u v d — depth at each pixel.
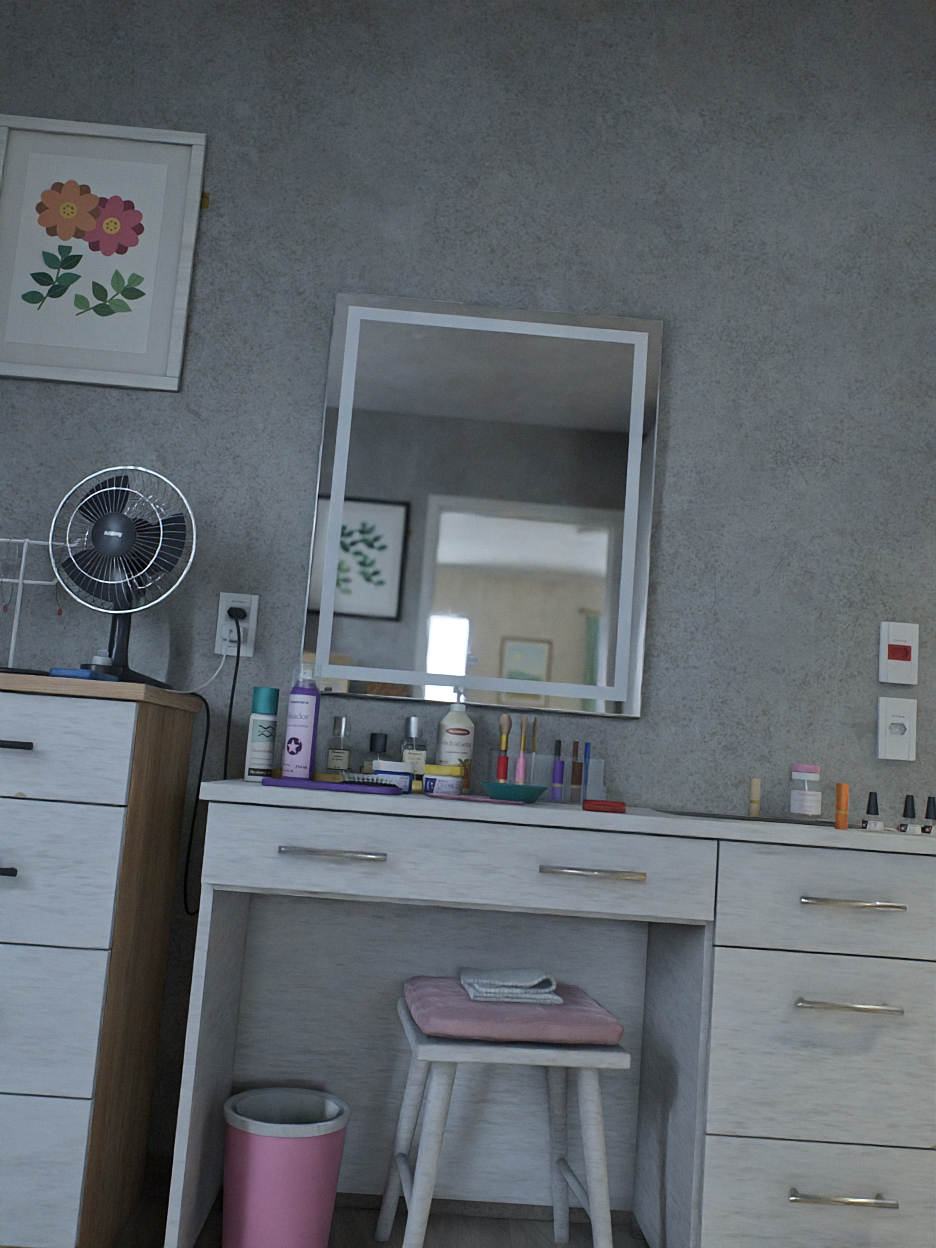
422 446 2.220
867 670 2.235
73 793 1.703
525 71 2.359
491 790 1.876
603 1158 1.721
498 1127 2.082
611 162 2.343
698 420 2.283
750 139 2.363
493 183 2.326
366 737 2.176
